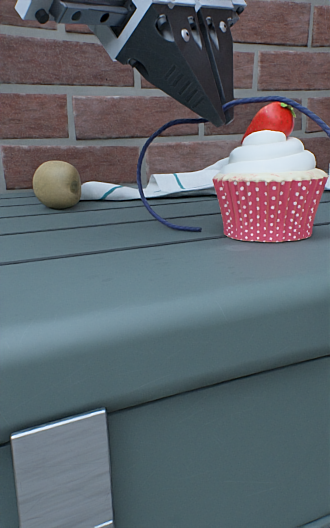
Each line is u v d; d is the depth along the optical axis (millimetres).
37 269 216
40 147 668
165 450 187
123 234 298
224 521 209
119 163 721
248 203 249
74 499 157
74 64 663
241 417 200
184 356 167
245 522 215
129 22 234
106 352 153
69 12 205
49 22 639
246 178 244
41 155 671
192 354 168
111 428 175
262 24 766
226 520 209
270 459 213
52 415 151
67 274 205
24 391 145
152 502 190
